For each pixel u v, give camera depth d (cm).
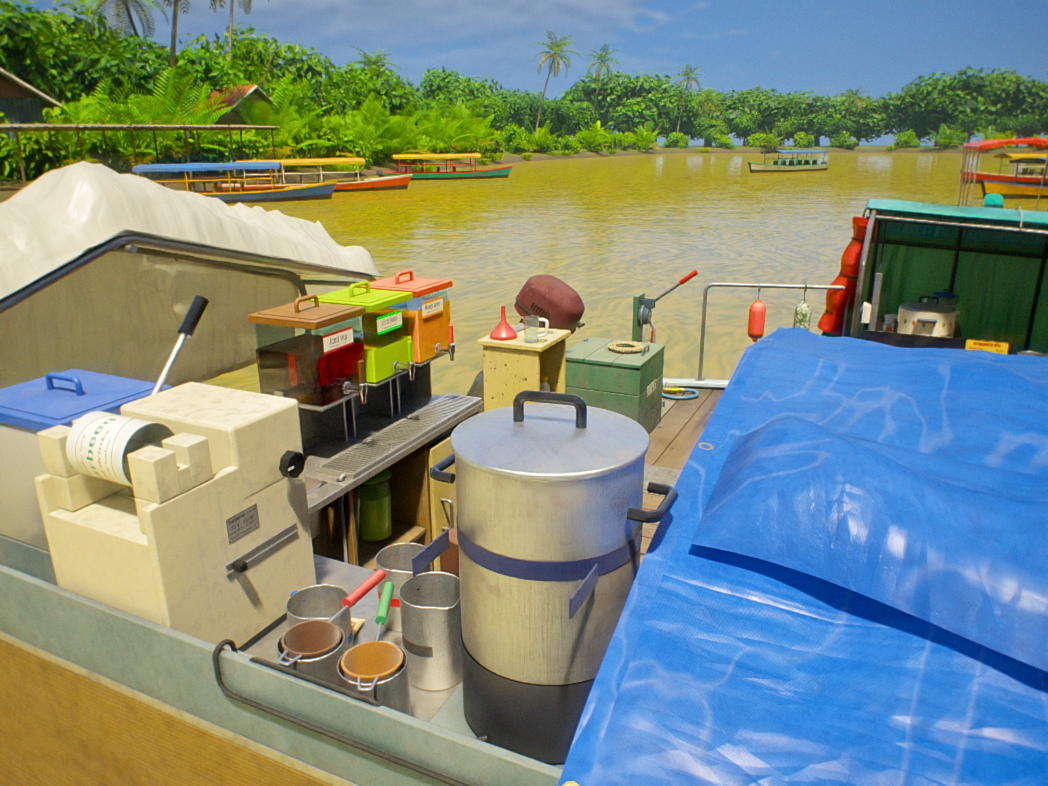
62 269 165.8
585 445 89.8
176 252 209.4
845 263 472.0
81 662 127.9
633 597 87.8
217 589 124.9
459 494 94.3
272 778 112.7
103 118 3741.7
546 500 86.0
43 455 122.4
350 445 223.8
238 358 269.1
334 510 206.5
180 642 113.1
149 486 112.2
